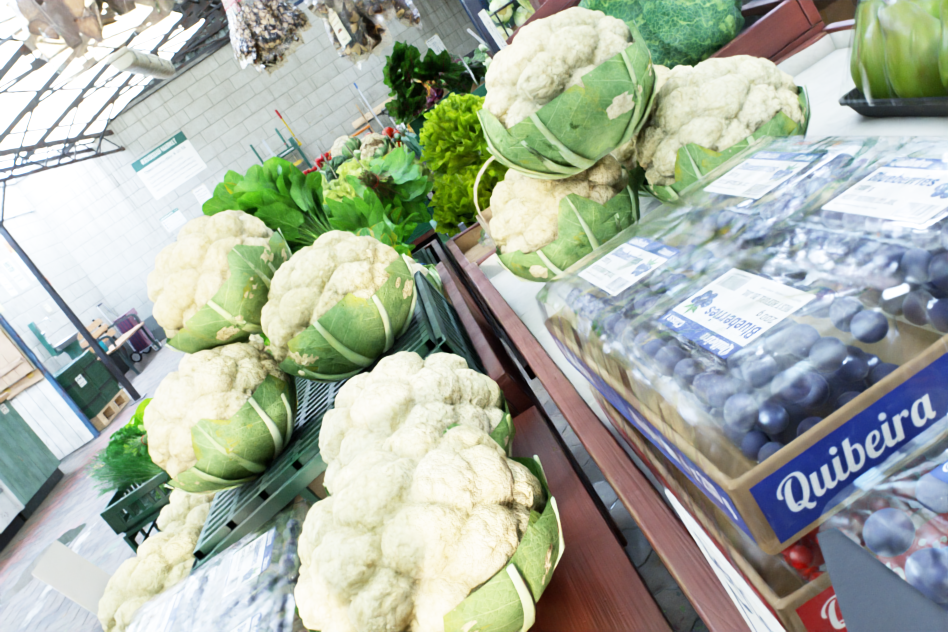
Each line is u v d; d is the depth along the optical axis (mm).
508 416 691
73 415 8463
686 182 814
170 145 12918
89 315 12363
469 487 502
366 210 2053
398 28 13022
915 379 316
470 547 485
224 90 12866
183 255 936
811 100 1036
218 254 933
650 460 482
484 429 672
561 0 3376
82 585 1078
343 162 4335
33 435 7580
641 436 573
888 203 381
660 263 481
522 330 814
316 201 1811
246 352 928
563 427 2826
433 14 13050
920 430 321
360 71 13078
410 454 542
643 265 494
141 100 12732
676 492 445
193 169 13036
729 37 1210
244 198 1723
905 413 318
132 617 902
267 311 908
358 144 4615
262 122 13037
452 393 677
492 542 486
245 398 881
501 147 811
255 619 635
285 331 884
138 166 12918
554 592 560
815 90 1064
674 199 841
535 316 930
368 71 13097
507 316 879
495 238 935
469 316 1084
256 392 887
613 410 557
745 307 373
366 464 540
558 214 867
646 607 498
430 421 653
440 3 13031
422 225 3847
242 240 965
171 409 875
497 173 2048
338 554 491
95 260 13124
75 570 1092
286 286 897
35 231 12381
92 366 9282
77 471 7502
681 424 434
